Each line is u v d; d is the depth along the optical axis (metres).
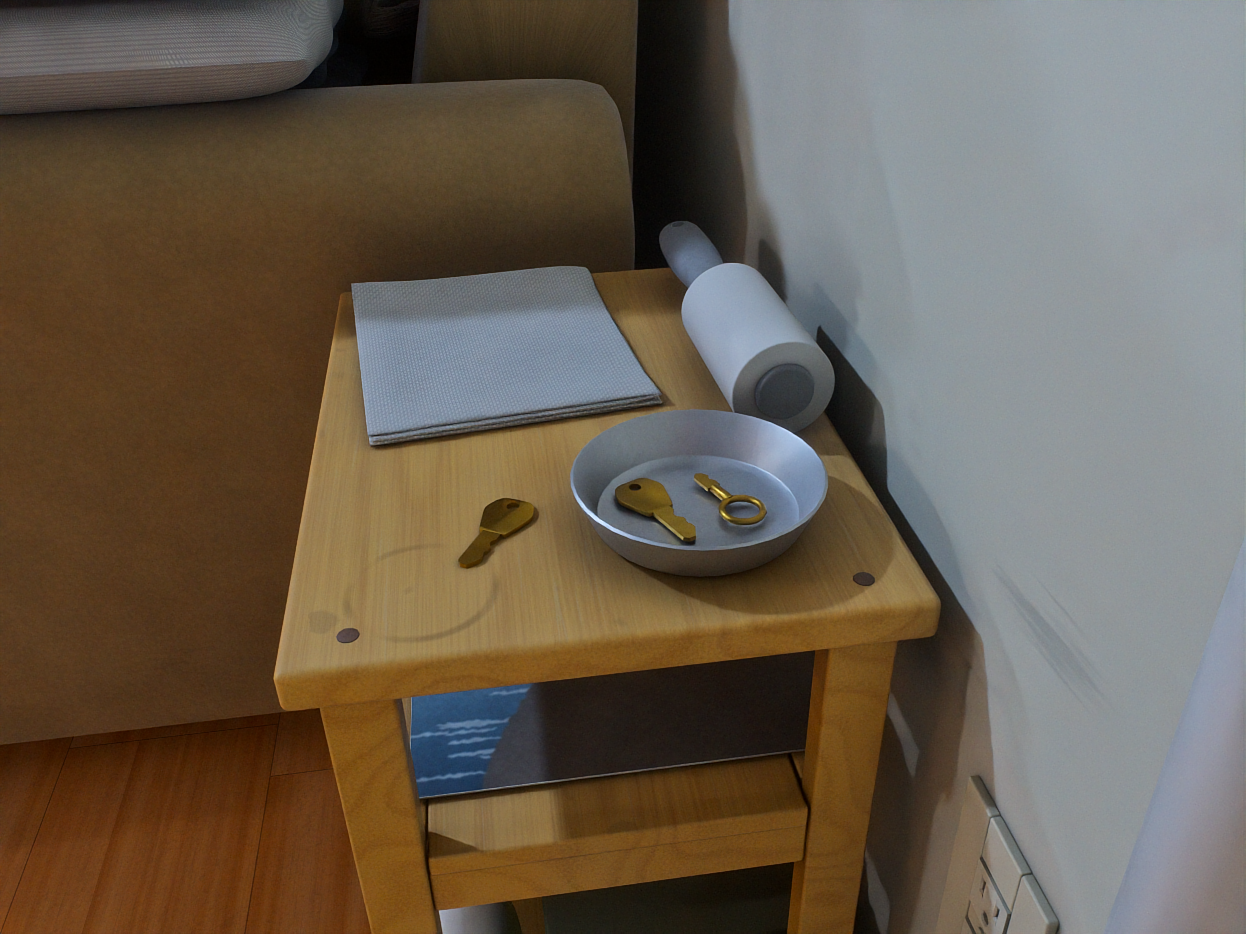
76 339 0.738
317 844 0.923
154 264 0.706
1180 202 0.289
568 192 0.716
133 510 0.825
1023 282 0.375
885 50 0.478
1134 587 0.326
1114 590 0.337
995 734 0.433
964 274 0.421
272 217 0.696
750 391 0.523
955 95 0.414
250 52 0.667
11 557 0.831
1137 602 0.325
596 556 0.461
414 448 0.538
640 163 1.192
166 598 0.871
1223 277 0.274
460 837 0.494
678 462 0.515
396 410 0.556
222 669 0.917
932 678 0.493
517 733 0.541
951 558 0.458
